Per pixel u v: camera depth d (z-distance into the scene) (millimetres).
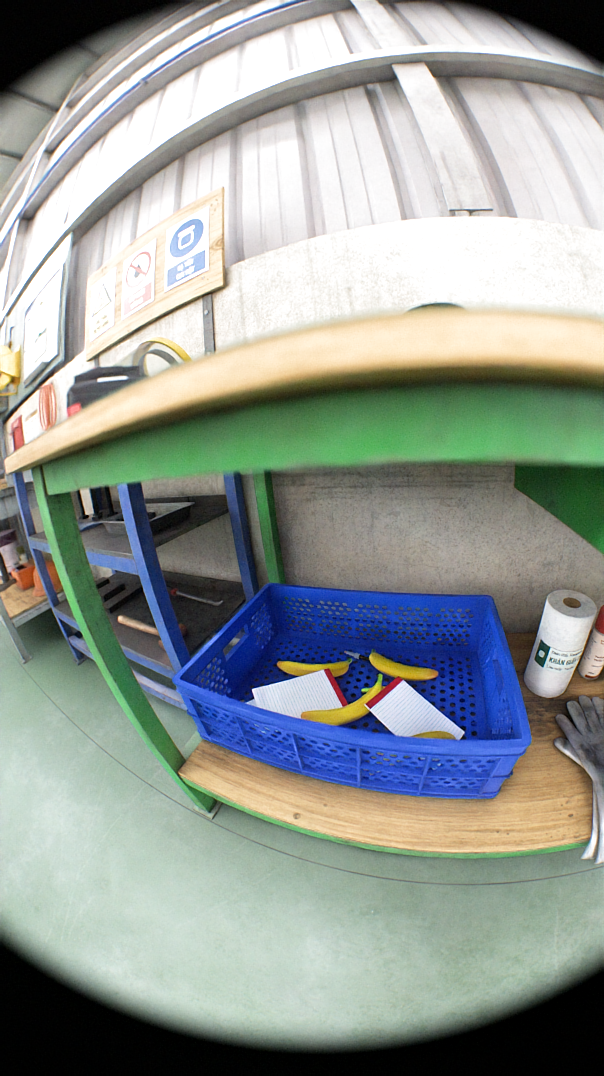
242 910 255
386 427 139
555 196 440
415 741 326
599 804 206
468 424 126
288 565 966
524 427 117
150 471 198
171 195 831
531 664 539
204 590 1071
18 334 1236
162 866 322
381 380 128
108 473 217
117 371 259
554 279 474
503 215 565
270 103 507
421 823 314
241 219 832
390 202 650
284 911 261
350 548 878
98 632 339
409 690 547
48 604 1118
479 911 198
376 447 144
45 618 1329
